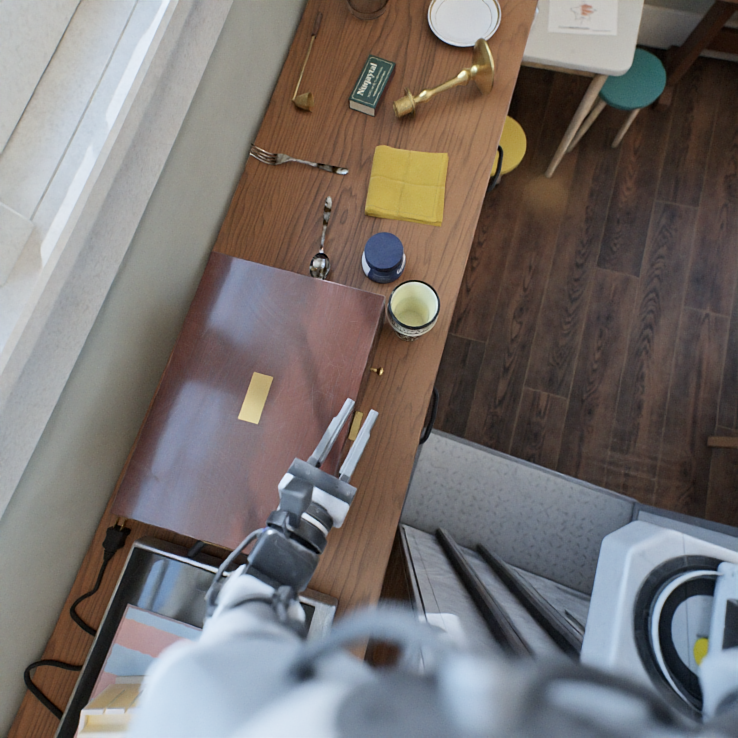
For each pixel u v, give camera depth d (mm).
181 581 558
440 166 735
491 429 1487
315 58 797
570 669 88
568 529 1260
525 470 1299
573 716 72
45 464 513
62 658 586
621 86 1454
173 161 587
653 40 1799
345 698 71
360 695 72
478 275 1615
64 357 475
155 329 649
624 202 1670
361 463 635
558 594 1049
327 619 548
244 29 672
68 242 410
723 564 373
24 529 512
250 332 553
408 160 738
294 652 141
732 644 297
